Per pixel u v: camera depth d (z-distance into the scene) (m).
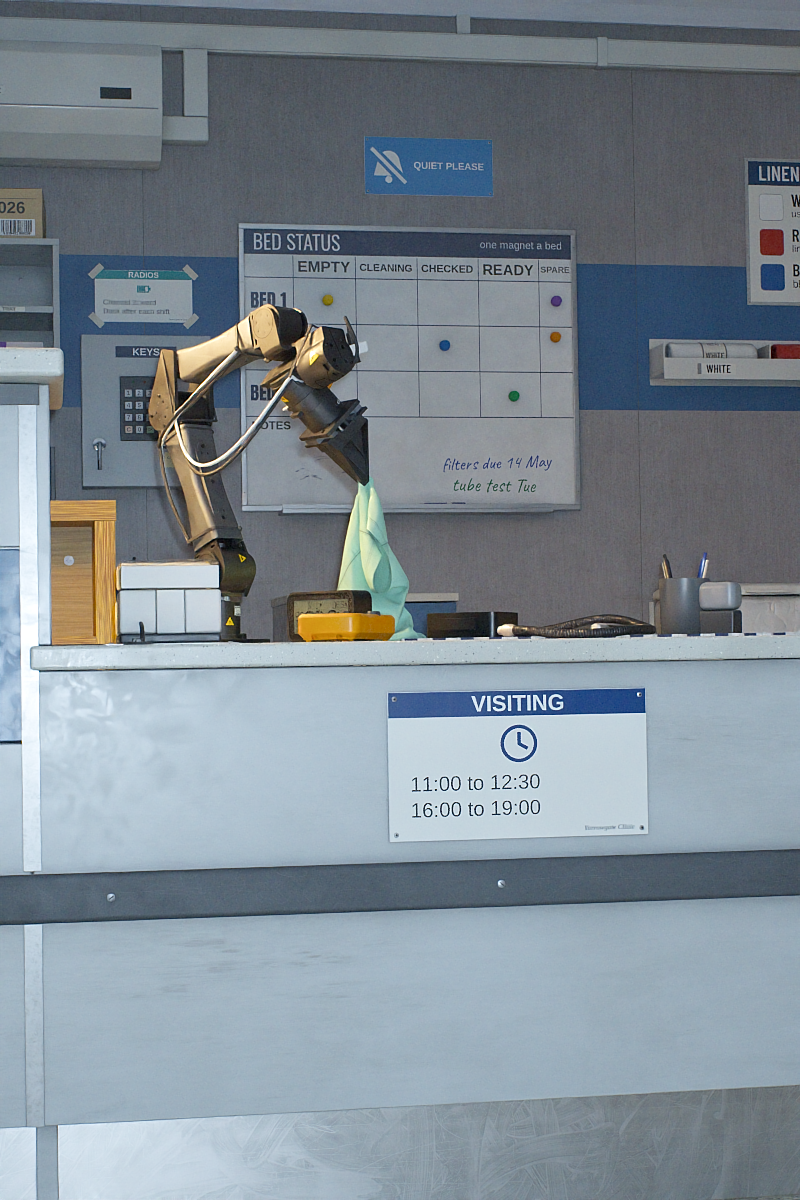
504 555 5.617
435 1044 2.581
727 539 5.728
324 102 5.566
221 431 5.493
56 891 2.484
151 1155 2.546
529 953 2.606
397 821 2.577
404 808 2.579
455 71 5.632
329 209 5.560
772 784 2.668
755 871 2.637
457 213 5.621
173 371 3.080
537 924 2.608
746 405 5.749
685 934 2.642
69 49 5.253
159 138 5.313
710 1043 2.643
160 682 2.535
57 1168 2.517
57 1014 2.502
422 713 2.587
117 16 5.476
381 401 5.554
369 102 5.588
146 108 5.271
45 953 2.502
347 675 2.575
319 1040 2.556
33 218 5.141
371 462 5.544
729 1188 2.673
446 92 5.626
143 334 5.464
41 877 2.484
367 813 2.575
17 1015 2.494
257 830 2.550
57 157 5.325
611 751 2.628
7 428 2.511
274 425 5.502
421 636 2.998
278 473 5.500
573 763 2.619
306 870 2.538
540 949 2.608
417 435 5.568
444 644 2.578
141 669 2.540
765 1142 2.684
